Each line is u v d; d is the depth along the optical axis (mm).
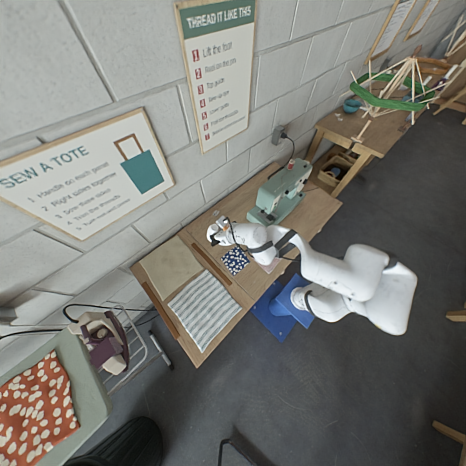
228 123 762
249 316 1466
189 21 445
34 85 344
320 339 1382
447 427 1073
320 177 2022
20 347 742
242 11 518
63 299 742
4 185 397
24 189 425
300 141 1488
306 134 1484
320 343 1368
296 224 1045
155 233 897
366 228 1914
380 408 1178
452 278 1632
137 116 498
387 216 1998
